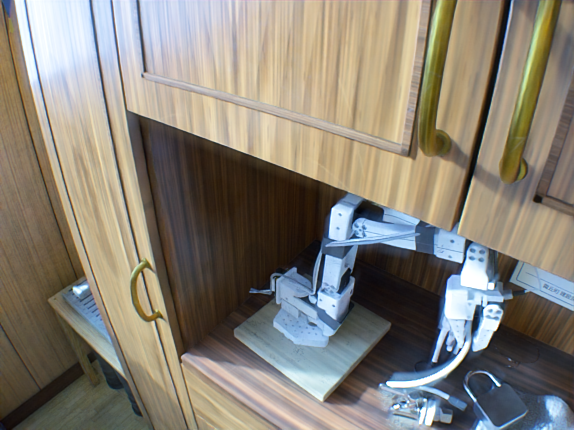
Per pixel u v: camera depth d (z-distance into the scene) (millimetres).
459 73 218
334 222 521
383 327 686
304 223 834
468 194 248
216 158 561
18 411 1370
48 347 1432
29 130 1124
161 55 358
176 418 871
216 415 696
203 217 583
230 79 322
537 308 650
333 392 607
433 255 737
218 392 630
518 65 196
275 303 729
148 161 482
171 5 323
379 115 260
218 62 321
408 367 641
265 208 702
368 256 833
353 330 682
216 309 691
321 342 648
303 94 288
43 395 1456
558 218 218
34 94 570
